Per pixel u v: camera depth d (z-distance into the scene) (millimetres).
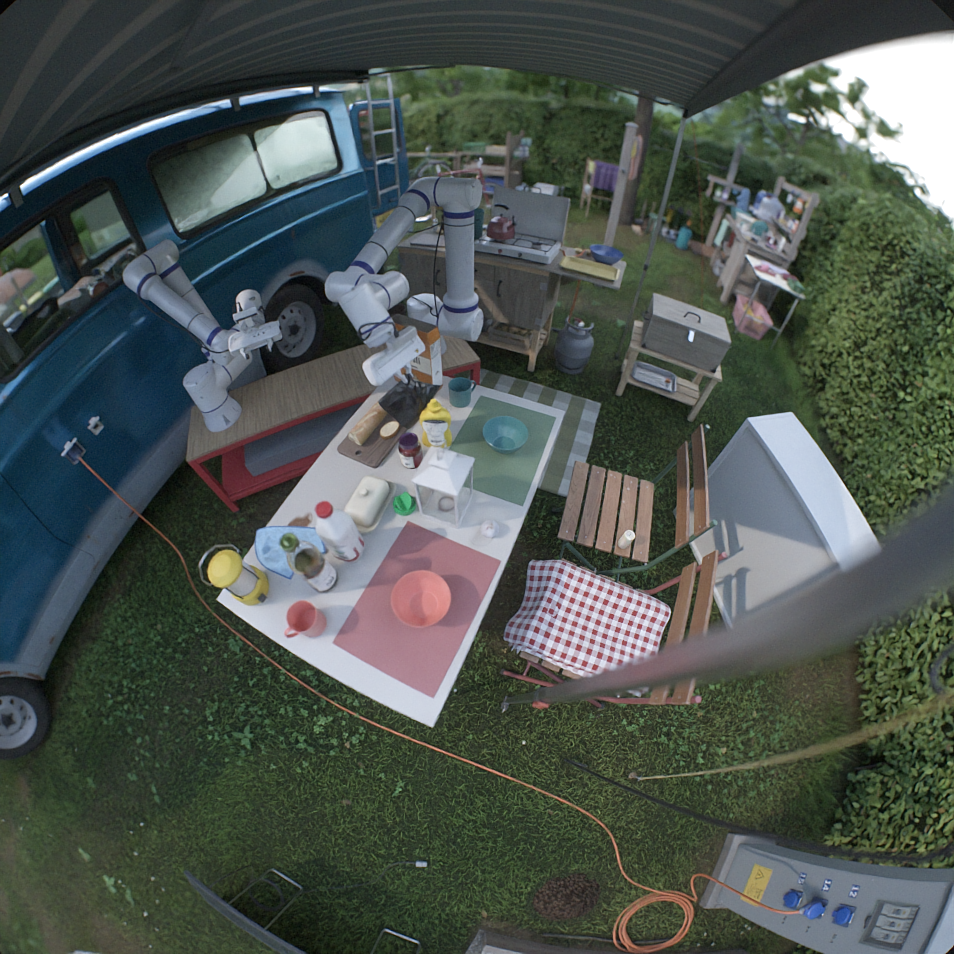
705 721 1260
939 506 59
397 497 1066
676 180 4428
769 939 477
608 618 1117
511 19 421
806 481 1080
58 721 991
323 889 839
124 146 719
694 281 3766
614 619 1114
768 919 421
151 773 1002
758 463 1252
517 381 2448
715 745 1189
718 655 172
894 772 644
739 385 2535
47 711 944
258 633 1478
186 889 684
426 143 4801
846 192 1782
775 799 977
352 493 1101
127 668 1277
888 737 814
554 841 1014
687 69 488
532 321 2161
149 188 943
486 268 1981
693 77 543
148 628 1417
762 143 11117
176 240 1198
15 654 786
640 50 464
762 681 1309
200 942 502
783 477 1117
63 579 1096
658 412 2322
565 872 927
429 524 1047
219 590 1559
